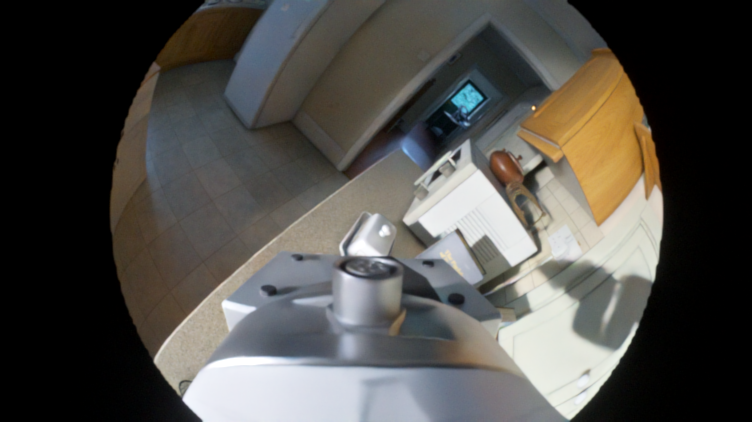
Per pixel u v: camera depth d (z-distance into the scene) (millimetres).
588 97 412
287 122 2178
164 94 1052
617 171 386
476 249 665
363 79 1840
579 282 436
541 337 433
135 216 632
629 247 307
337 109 2042
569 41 969
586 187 458
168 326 561
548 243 664
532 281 609
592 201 462
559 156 463
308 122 2175
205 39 1288
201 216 1058
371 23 1561
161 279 667
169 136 1042
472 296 77
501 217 597
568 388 221
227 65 1965
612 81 271
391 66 1715
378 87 1836
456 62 3633
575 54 1024
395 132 4228
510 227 599
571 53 1047
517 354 455
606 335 236
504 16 1162
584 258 457
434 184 751
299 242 433
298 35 1186
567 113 492
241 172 1454
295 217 1600
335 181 2160
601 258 395
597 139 389
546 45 1141
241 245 1179
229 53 1943
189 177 1093
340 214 561
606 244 398
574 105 474
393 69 1723
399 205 777
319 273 92
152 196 799
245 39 1924
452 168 638
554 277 526
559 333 389
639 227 287
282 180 1707
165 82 1070
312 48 1426
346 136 2136
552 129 525
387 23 1527
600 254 403
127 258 471
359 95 1919
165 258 746
